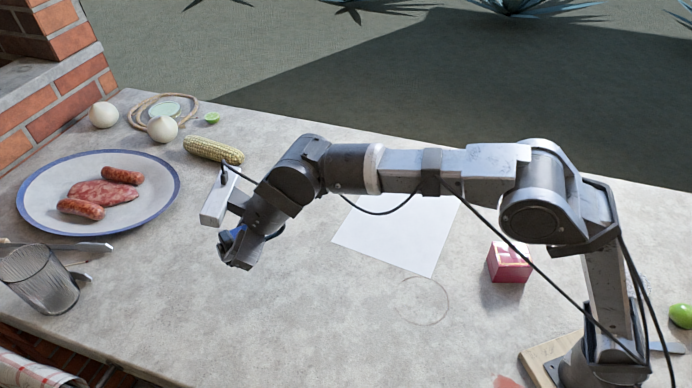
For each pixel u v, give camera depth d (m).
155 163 0.959
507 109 2.798
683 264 0.777
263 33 3.701
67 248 0.791
